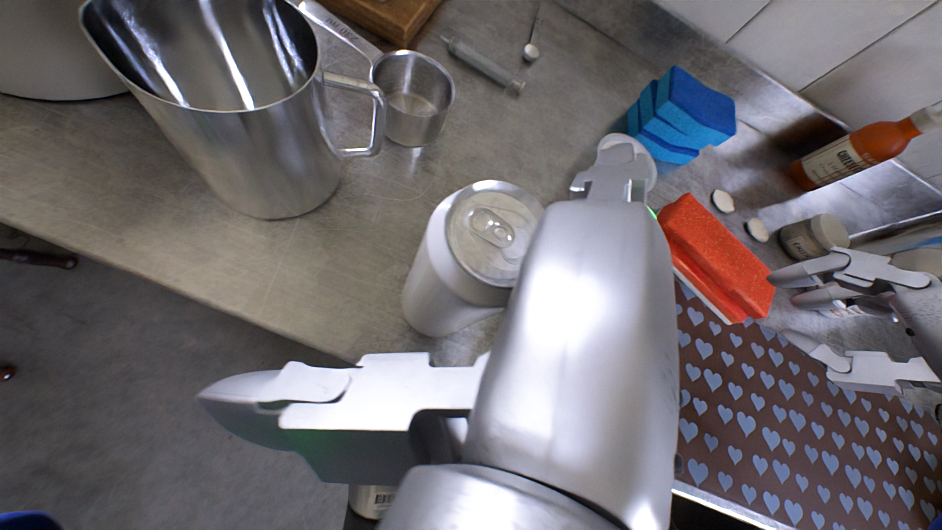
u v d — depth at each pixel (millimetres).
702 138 413
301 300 266
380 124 251
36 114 252
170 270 246
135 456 845
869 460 393
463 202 157
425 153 349
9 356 834
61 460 803
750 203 498
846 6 428
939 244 434
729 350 382
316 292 271
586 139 433
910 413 444
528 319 69
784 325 432
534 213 166
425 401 81
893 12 418
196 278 249
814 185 541
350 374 97
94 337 896
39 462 791
